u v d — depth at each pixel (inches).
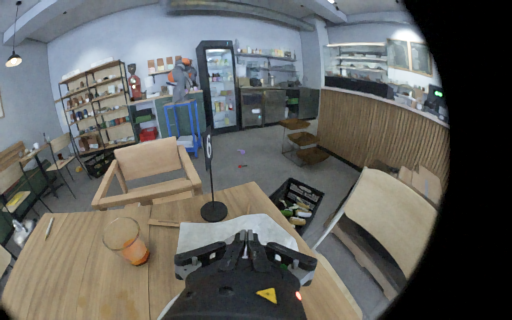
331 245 24.10
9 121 41.83
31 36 42.21
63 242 8.20
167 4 65.42
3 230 19.70
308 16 86.38
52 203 51.62
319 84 114.35
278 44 113.61
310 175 53.56
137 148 25.35
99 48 87.10
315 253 13.64
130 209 12.82
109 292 5.32
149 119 103.43
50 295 3.28
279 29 106.44
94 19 73.40
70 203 52.85
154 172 28.08
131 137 114.75
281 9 89.92
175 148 27.38
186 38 100.36
